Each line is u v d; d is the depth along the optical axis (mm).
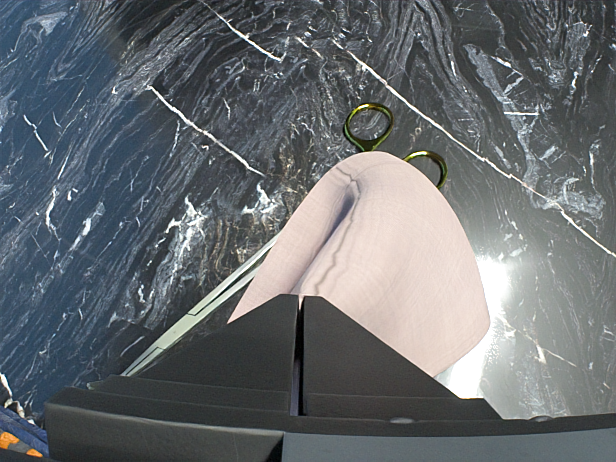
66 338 270
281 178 300
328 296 146
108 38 353
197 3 360
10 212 303
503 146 301
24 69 349
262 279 272
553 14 341
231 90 326
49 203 303
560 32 334
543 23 338
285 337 97
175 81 332
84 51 350
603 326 257
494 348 257
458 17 341
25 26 369
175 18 355
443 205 243
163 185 303
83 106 330
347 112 315
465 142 303
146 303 276
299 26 344
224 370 77
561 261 272
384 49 333
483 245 279
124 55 345
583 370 249
